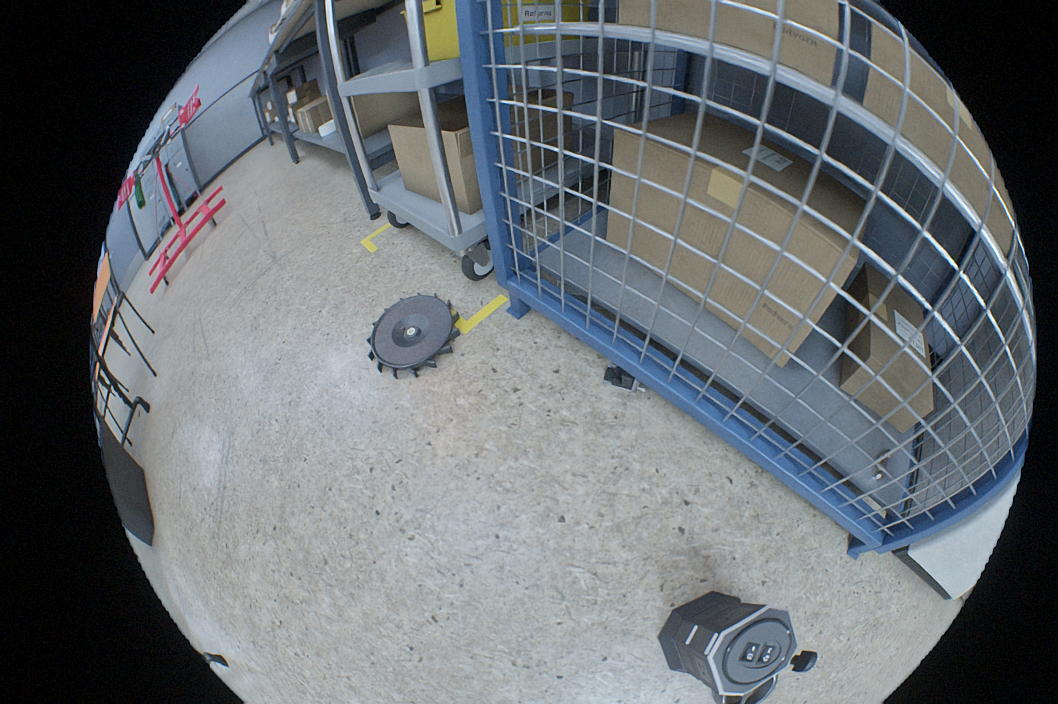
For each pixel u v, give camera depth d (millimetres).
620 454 572
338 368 671
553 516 515
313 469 539
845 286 620
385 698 293
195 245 1218
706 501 518
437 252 869
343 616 383
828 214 360
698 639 292
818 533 456
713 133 489
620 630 405
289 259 919
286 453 552
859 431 427
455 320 727
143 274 1387
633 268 625
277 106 1136
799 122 553
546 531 502
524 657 379
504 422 607
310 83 1450
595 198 362
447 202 564
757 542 467
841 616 340
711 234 470
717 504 514
